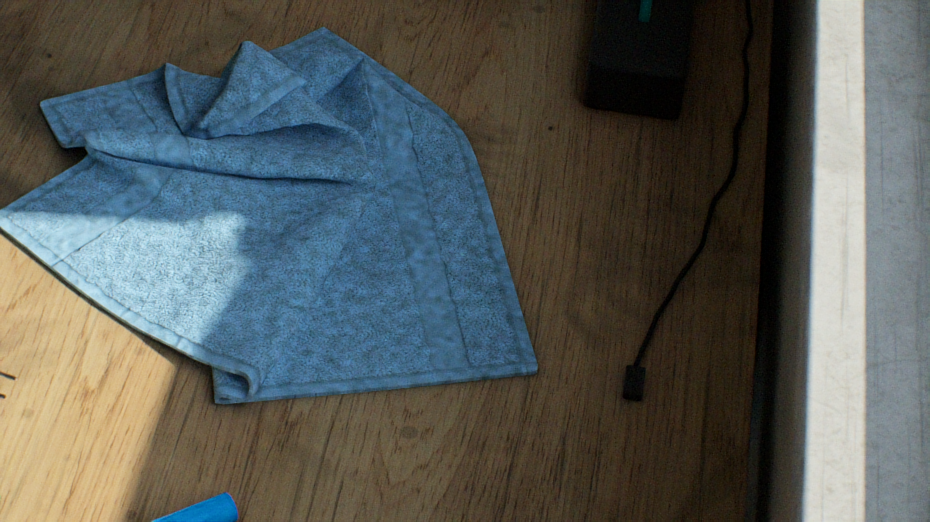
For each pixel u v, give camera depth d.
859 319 1.139
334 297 1.535
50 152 1.644
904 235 1.195
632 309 1.552
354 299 1.535
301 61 1.708
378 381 1.473
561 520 1.392
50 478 1.389
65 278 1.532
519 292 1.558
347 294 1.538
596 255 1.595
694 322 1.546
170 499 1.383
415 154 1.662
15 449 1.407
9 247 1.558
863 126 1.270
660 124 1.722
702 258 1.600
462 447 1.436
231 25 1.787
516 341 1.513
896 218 1.206
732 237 1.621
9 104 1.686
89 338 1.491
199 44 1.763
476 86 1.744
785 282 1.579
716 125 1.726
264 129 1.643
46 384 1.454
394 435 1.441
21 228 1.569
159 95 1.701
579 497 1.409
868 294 1.155
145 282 1.534
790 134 1.725
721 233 1.624
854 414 1.084
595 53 1.708
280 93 1.648
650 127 1.718
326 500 1.392
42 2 1.795
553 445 1.443
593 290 1.565
